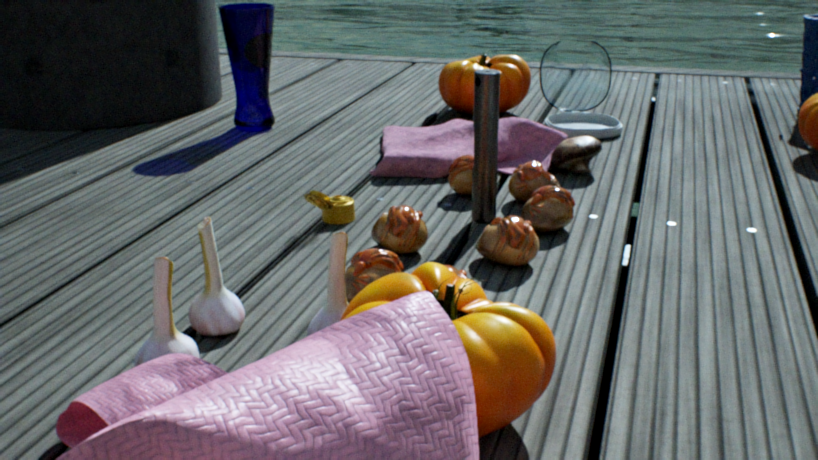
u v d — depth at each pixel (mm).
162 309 498
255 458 231
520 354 420
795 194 813
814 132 896
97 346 548
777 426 462
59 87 1029
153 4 1043
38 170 899
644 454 440
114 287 630
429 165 859
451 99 1076
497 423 426
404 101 1179
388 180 861
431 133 986
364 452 246
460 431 268
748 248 691
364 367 260
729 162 909
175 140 1012
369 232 730
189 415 230
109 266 665
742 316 582
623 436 455
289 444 236
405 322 278
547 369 438
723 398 488
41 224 751
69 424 456
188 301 607
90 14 1009
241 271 655
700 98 1187
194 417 230
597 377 514
